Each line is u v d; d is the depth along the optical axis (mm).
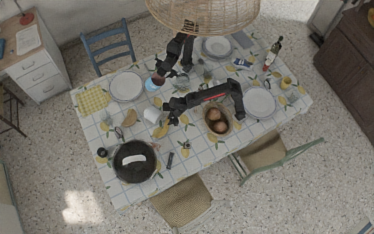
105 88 1750
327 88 2747
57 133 2378
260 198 2223
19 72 1980
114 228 2057
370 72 2106
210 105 1683
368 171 2358
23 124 2395
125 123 1621
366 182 2309
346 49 2262
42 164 2241
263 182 2284
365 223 2131
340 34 2244
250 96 1758
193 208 1742
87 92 1725
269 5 3256
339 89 2583
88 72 2680
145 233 2057
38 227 2001
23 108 2468
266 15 3166
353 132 2535
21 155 2261
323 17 2851
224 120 1686
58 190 2154
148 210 2139
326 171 2346
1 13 1965
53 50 2322
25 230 1977
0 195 1857
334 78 2588
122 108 1693
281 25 3108
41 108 2479
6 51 1876
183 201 1759
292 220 2147
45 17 2299
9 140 2314
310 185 2285
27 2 2041
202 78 1817
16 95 2528
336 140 2487
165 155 1577
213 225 2112
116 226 2065
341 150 2444
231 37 1992
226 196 2220
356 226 2120
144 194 1473
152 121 1598
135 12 2923
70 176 2216
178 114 1472
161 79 1559
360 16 2066
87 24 2692
